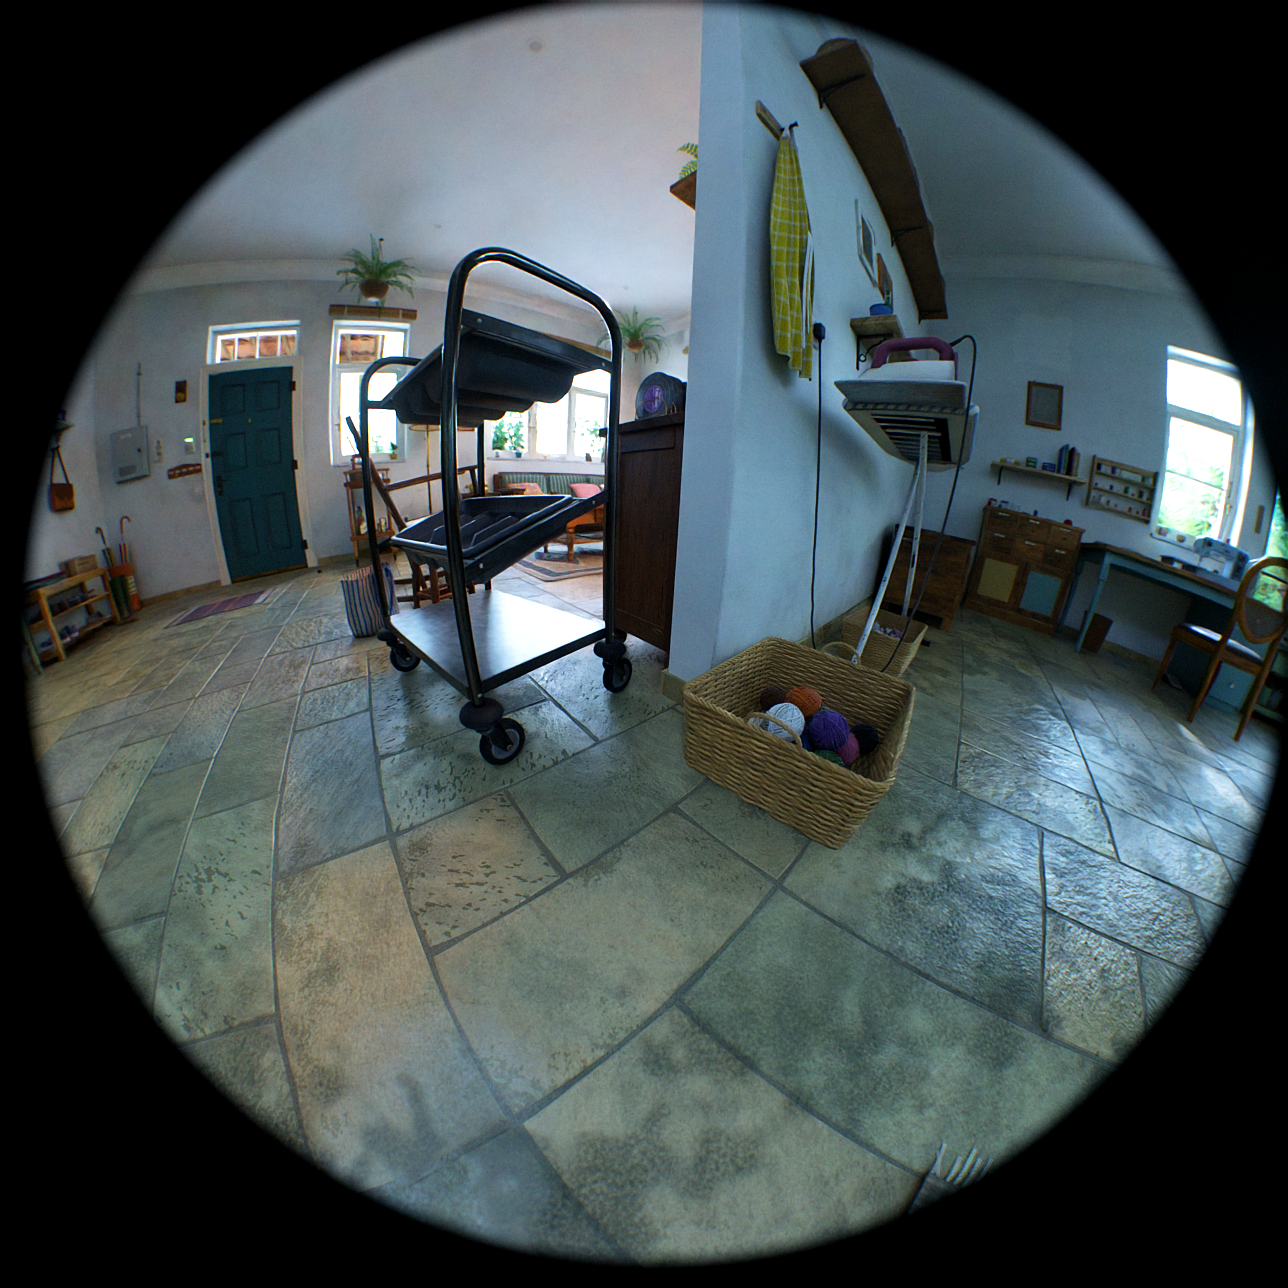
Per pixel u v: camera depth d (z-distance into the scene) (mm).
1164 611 1094
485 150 936
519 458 3816
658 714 877
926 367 522
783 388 688
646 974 321
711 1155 122
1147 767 472
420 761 630
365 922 305
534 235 1940
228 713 598
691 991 300
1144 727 645
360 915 311
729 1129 147
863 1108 141
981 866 404
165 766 358
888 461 1545
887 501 1712
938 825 510
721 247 493
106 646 664
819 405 768
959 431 688
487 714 573
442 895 380
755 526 767
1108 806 417
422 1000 238
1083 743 649
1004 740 726
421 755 647
